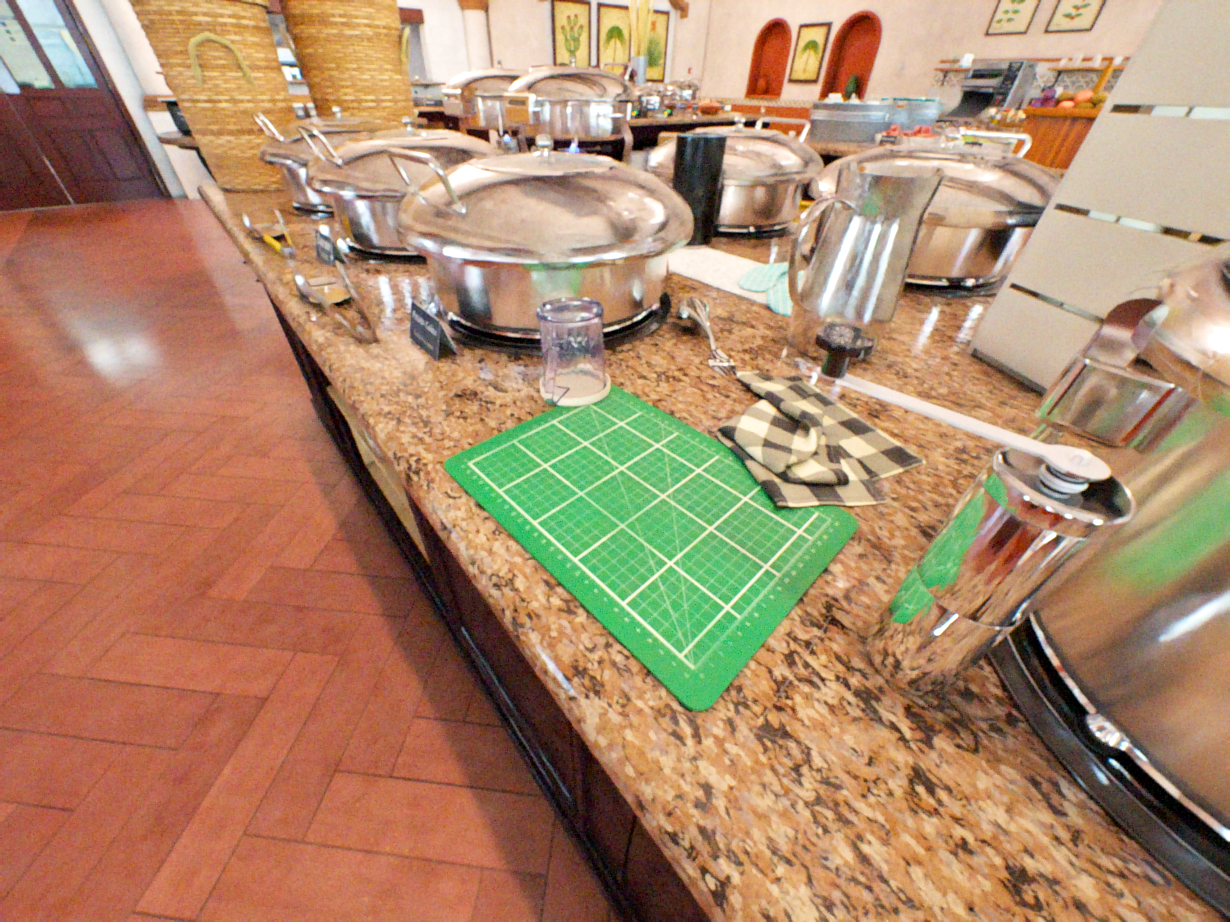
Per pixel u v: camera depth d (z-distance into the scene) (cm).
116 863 89.4
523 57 739.3
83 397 217.9
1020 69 436.5
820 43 786.6
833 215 53.2
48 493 167.8
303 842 92.2
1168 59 40.8
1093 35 569.8
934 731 25.6
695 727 25.6
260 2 125.4
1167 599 21.0
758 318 70.7
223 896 86.0
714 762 24.3
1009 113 438.5
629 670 28.0
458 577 85.4
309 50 137.4
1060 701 26.6
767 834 22.0
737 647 28.9
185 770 101.5
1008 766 24.3
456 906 85.4
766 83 886.8
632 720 25.8
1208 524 19.6
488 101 165.7
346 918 83.9
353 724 109.2
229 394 221.7
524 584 32.7
